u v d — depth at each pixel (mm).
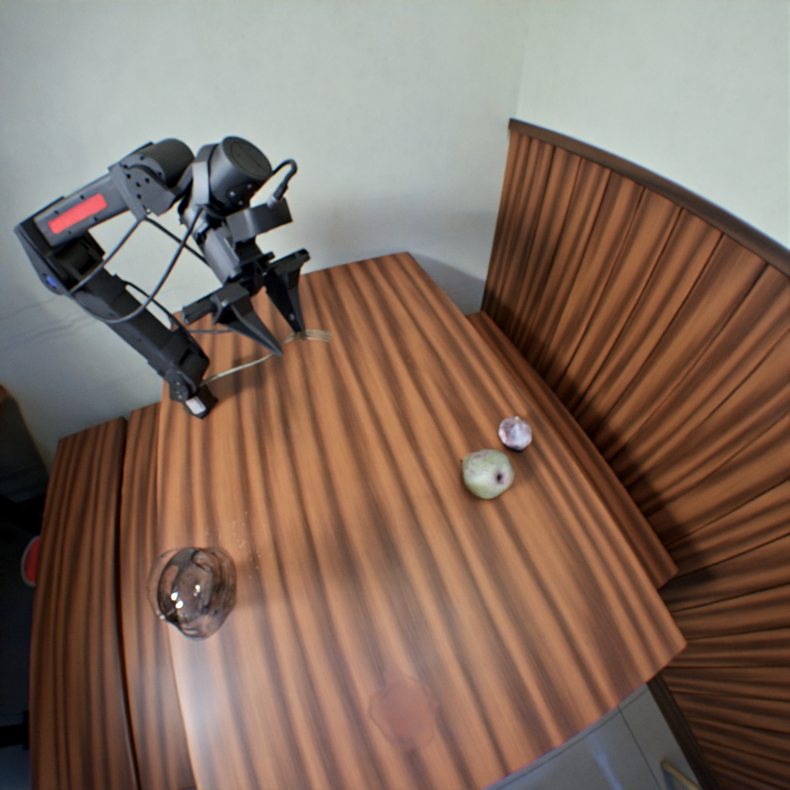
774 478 415
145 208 282
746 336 427
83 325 750
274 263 368
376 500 513
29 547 821
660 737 667
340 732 309
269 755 285
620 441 805
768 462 424
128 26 357
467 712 323
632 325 677
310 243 882
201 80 487
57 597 597
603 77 488
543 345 1022
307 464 551
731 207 387
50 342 729
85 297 390
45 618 558
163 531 468
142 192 265
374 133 710
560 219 775
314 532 480
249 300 319
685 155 423
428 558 456
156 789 378
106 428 939
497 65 642
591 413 893
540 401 995
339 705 331
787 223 313
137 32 371
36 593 592
